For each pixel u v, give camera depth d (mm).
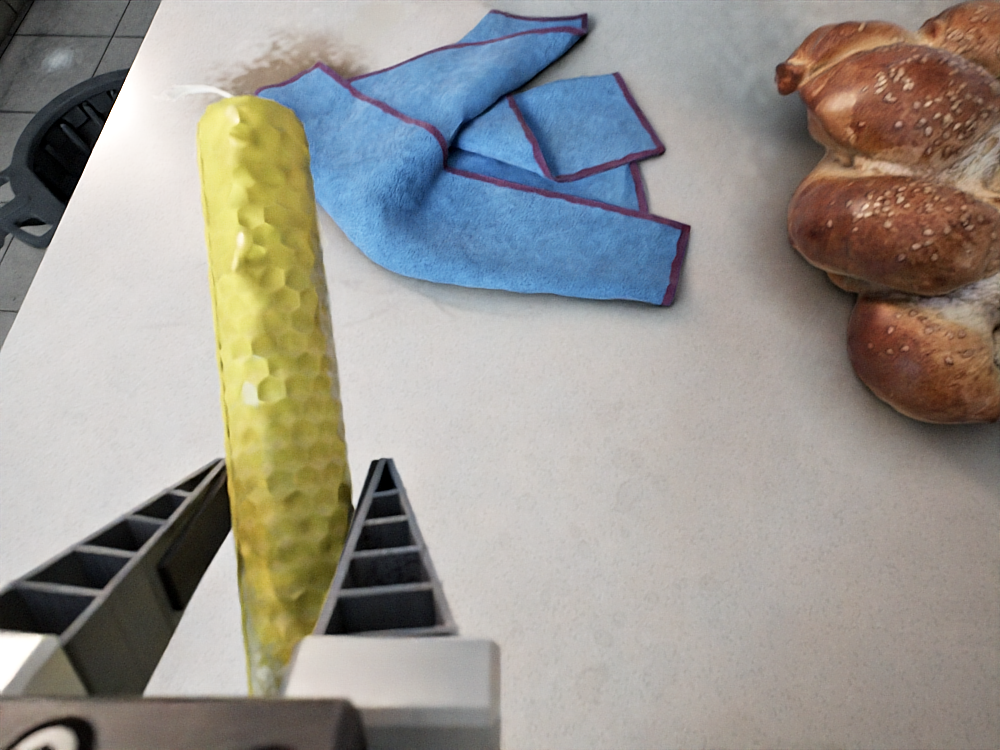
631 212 291
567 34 333
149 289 290
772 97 323
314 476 111
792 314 268
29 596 89
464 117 301
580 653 215
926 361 219
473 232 289
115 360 275
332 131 317
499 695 68
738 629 216
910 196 214
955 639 212
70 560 96
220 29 368
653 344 265
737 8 354
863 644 212
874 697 206
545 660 215
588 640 217
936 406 222
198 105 341
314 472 111
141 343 278
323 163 298
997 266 211
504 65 316
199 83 349
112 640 87
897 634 213
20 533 243
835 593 220
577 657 215
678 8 356
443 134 301
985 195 225
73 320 285
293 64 351
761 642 214
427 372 265
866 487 235
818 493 235
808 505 233
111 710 52
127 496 248
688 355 262
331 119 324
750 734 203
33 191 1172
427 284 284
